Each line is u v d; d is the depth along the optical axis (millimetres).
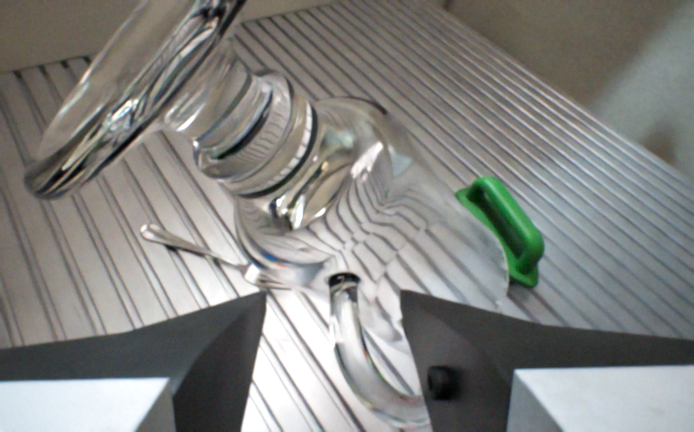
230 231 449
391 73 704
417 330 84
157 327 62
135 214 440
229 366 63
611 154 673
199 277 408
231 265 423
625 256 531
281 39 709
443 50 788
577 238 536
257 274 419
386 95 670
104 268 397
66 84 546
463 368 56
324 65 683
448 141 615
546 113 712
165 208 452
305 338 389
